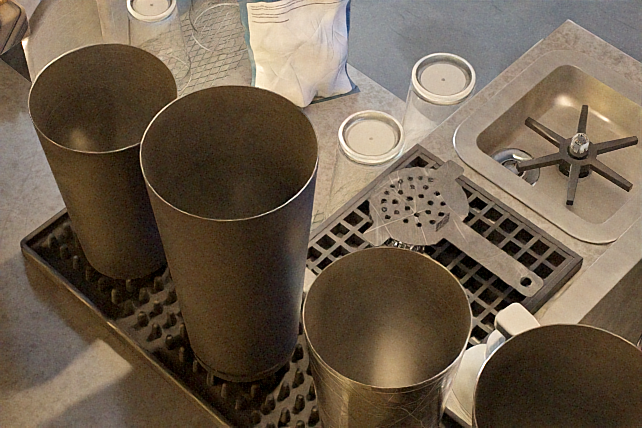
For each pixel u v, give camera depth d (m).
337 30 1.456
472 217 1.137
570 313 1.085
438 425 0.734
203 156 0.754
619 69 1.255
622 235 1.133
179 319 0.854
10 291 0.871
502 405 0.664
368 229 1.100
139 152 0.752
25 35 1.005
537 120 1.265
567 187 1.215
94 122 0.833
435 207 1.114
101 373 0.834
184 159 0.747
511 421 0.681
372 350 0.766
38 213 0.910
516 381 0.655
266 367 0.804
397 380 0.783
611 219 1.144
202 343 0.786
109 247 0.826
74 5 1.456
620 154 1.239
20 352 0.843
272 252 0.700
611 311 1.136
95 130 0.838
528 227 1.125
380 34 2.495
